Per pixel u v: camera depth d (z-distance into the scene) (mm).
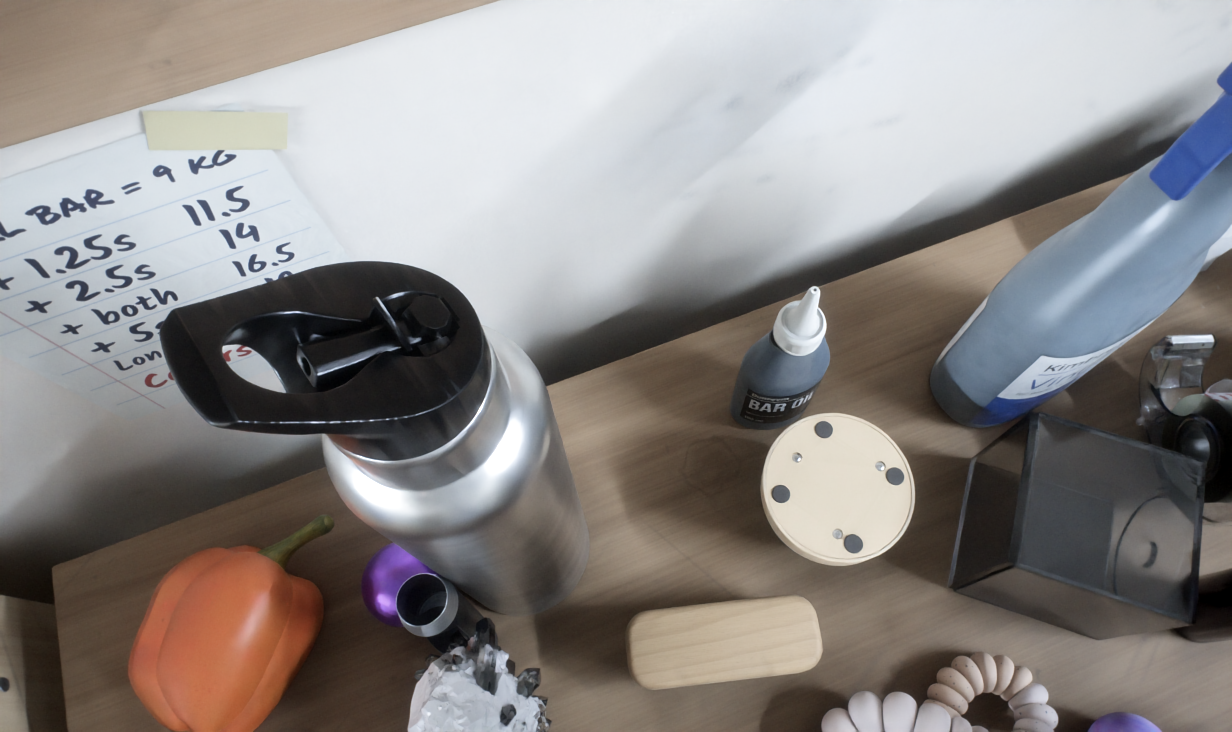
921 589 417
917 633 409
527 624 413
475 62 296
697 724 394
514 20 286
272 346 186
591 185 388
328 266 198
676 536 430
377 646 410
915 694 398
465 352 197
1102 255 323
